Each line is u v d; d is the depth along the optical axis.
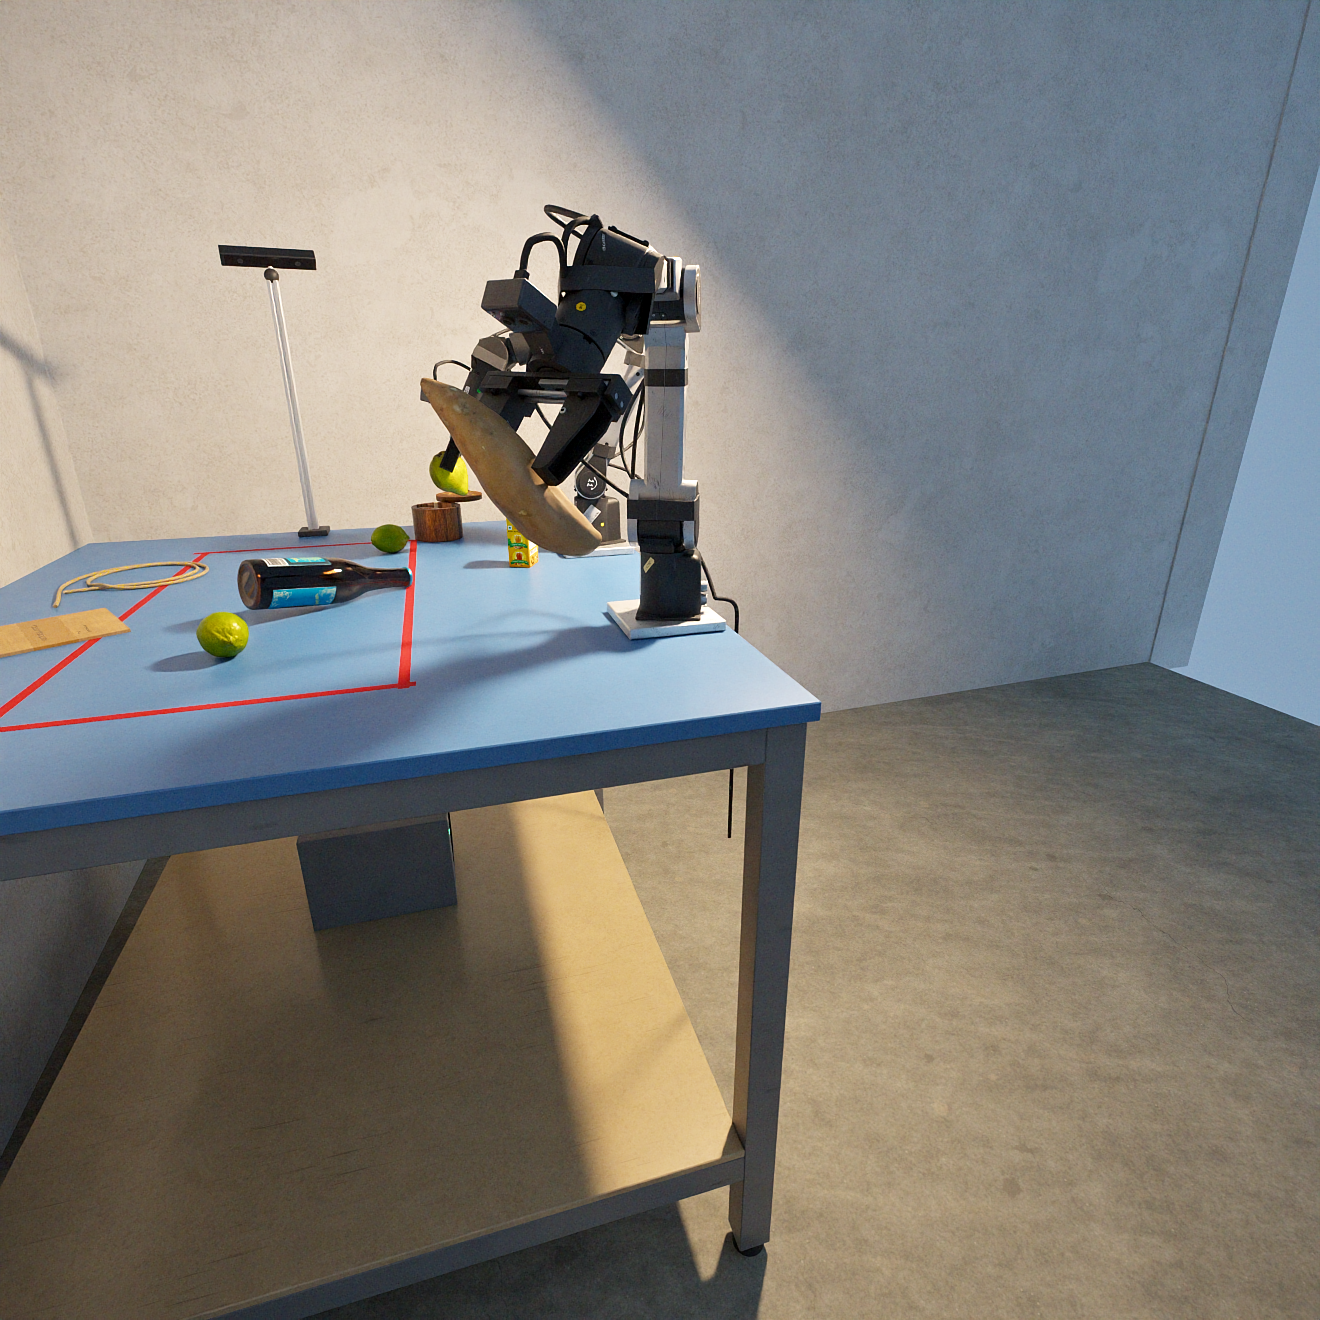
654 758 0.790
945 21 2.237
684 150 2.127
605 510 1.480
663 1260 1.136
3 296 1.668
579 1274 1.118
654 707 0.802
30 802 0.628
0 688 0.858
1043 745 2.695
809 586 2.744
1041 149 2.469
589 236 0.659
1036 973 1.674
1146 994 1.617
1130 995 1.614
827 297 2.404
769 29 2.094
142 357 1.888
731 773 1.212
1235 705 3.011
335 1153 1.049
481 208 2.015
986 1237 1.164
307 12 1.769
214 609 1.144
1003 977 1.664
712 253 2.245
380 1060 1.191
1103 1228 1.176
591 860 1.678
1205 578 3.392
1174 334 2.893
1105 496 3.054
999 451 2.814
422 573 1.345
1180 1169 1.262
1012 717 2.915
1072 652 3.292
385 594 1.218
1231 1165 1.268
